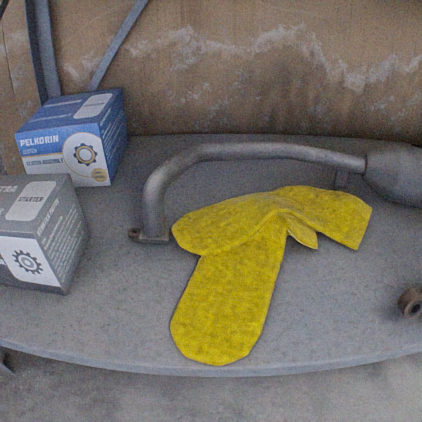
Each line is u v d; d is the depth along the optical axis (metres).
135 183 0.500
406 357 0.387
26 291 0.335
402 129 0.620
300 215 0.394
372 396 0.348
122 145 0.563
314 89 0.581
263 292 0.333
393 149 0.411
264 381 0.388
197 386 0.385
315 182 0.495
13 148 0.664
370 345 0.279
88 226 0.426
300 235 0.378
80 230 0.381
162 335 0.302
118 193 0.482
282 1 0.473
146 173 0.521
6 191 0.325
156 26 0.508
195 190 0.483
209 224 0.408
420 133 0.622
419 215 0.429
